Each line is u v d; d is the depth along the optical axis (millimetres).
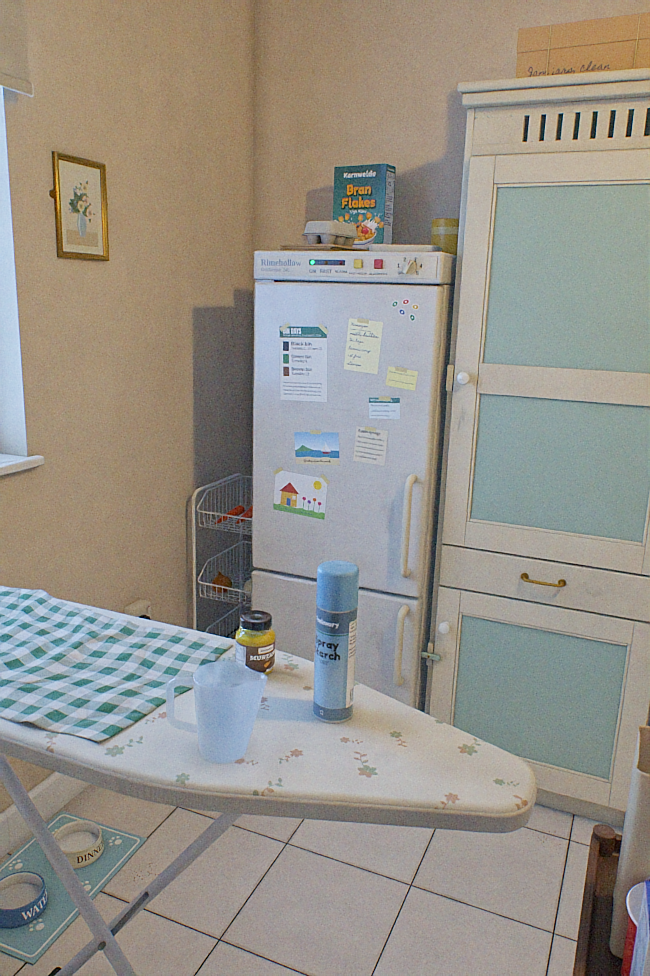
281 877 1957
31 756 963
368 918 1837
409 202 2564
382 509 2159
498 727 2224
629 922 807
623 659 2036
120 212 2126
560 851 2082
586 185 1827
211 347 2650
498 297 1964
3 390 1903
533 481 2029
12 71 1665
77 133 1938
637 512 1941
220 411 2761
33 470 1945
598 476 1960
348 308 2071
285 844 2077
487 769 933
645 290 1824
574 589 2040
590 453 1956
